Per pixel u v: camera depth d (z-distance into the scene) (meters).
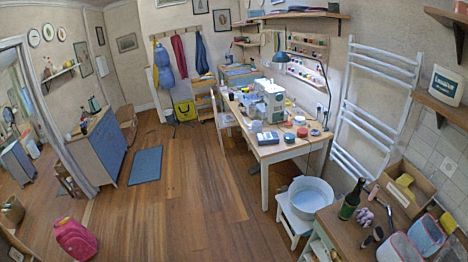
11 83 2.023
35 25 0.836
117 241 1.396
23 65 0.810
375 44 0.806
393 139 0.797
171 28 2.571
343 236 0.587
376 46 0.805
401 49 0.657
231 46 2.916
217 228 1.577
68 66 1.527
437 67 0.398
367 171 1.032
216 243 1.448
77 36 1.776
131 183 2.081
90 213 1.644
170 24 2.529
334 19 1.031
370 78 0.926
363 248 0.505
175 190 1.989
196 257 1.333
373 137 0.939
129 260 1.246
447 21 0.282
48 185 1.969
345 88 1.076
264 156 1.255
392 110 0.829
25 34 0.712
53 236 1.246
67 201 1.750
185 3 2.414
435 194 0.589
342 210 0.626
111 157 2.015
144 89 3.783
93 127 1.677
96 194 1.904
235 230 1.552
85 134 1.538
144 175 2.201
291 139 1.317
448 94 0.379
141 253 1.325
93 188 1.875
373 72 0.811
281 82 2.102
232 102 2.028
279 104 1.490
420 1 0.432
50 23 1.079
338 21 0.998
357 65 0.907
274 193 1.879
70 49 1.636
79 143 1.537
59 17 1.245
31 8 0.676
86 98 2.098
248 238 1.476
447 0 0.295
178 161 2.418
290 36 1.558
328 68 1.275
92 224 1.520
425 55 0.536
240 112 1.778
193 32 2.726
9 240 0.345
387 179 0.702
